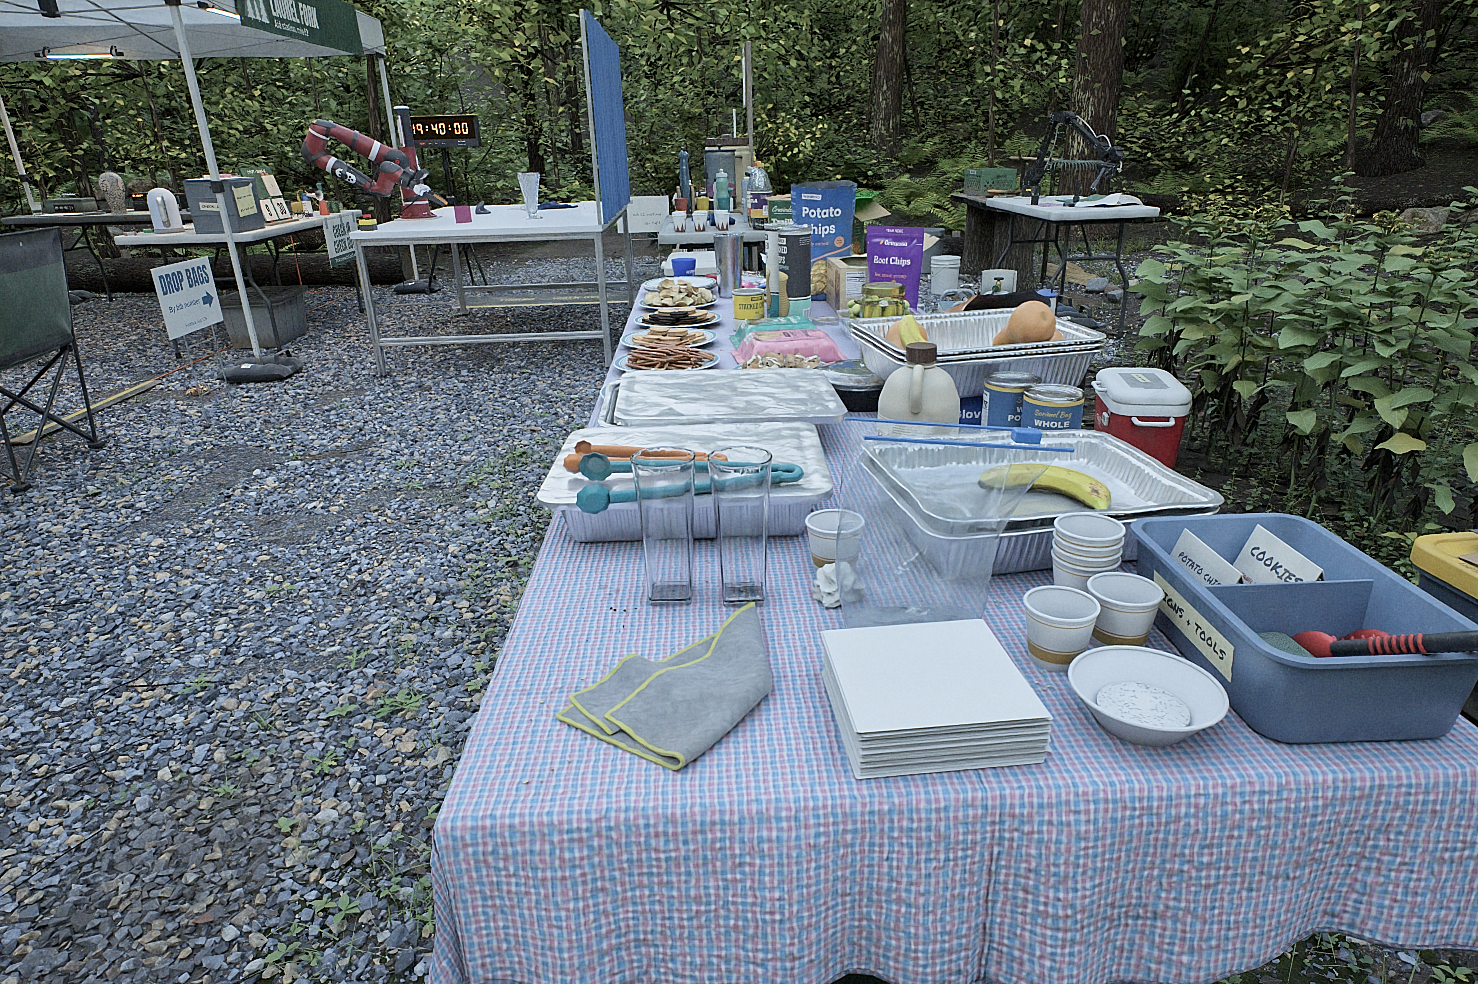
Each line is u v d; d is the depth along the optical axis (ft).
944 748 2.097
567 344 18.249
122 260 26.598
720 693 2.351
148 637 7.678
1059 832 2.065
